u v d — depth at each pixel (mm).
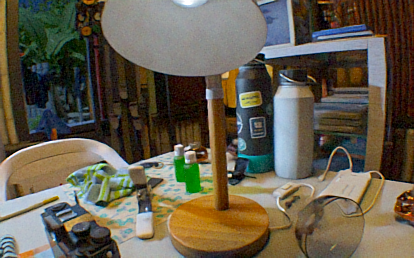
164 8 241
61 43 3709
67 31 3909
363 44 442
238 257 253
